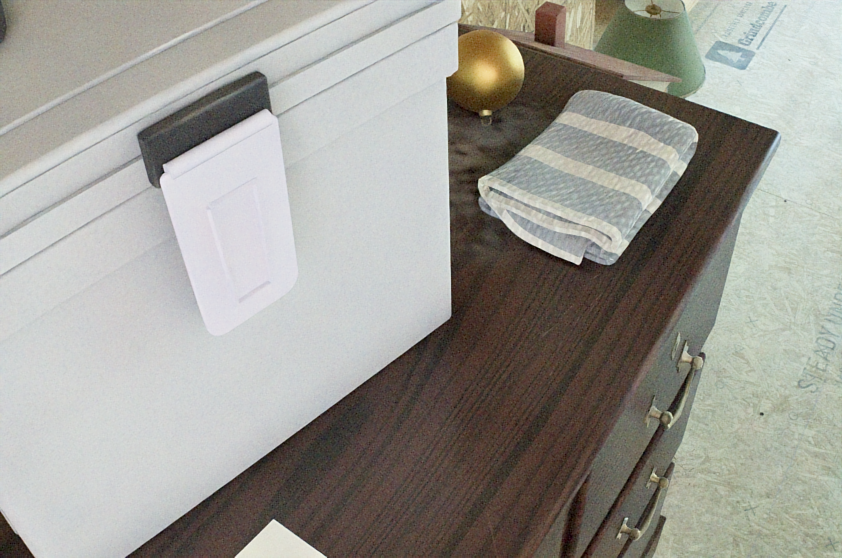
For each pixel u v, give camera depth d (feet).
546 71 3.217
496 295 2.470
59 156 1.356
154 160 1.432
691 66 5.867
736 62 8.143
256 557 1.947
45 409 1.585
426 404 2.228
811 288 6.131
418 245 2.151
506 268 2.539
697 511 4.981
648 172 2.633
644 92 3.110
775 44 8.368
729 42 8.396
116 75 1.491
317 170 1.789
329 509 2.032
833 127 7.423
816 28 8.584
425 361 2.322
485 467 2.094
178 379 1.799
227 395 1.930
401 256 2.126
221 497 2.061
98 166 1.412
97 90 1.462
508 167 2.670
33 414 1.569
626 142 2.736
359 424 2.194
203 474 2.003
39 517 1.699
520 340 2.357
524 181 2.619
